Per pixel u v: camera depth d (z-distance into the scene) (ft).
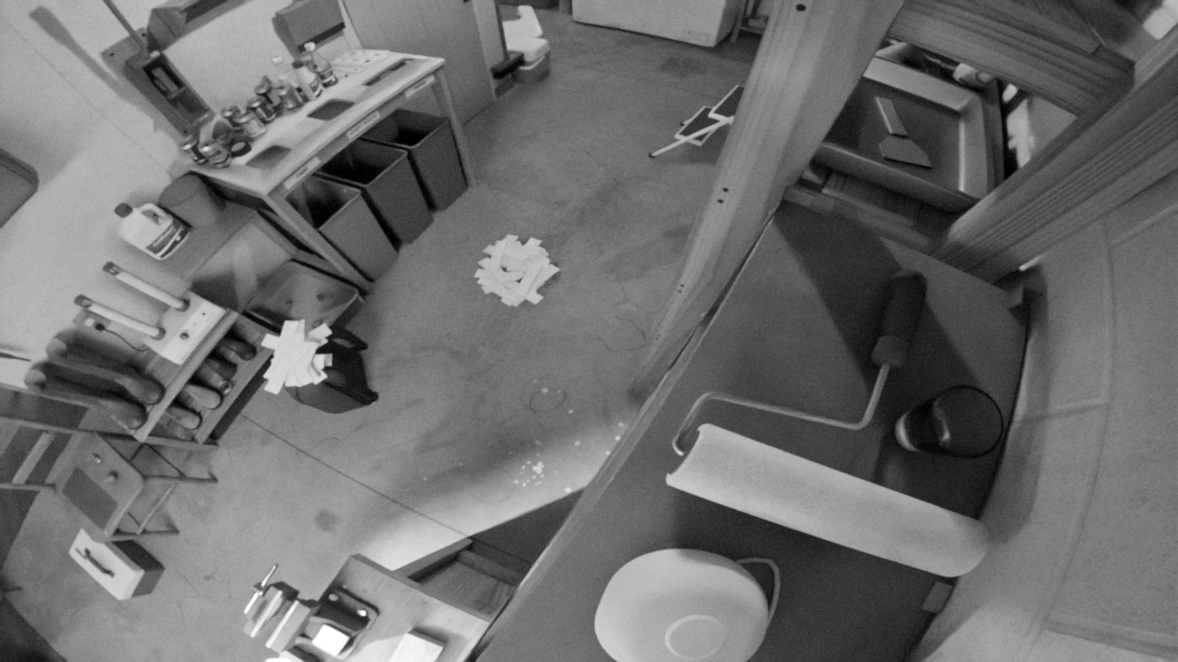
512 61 7.911
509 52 8.163
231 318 5.064
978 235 1.374
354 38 4.977
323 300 6.572
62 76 2.444
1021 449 1.059
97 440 4.337
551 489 5.667
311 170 4.435
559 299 6.745
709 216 2.003
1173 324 0.715
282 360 4.628
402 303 6.723
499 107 8.571
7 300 3.068
